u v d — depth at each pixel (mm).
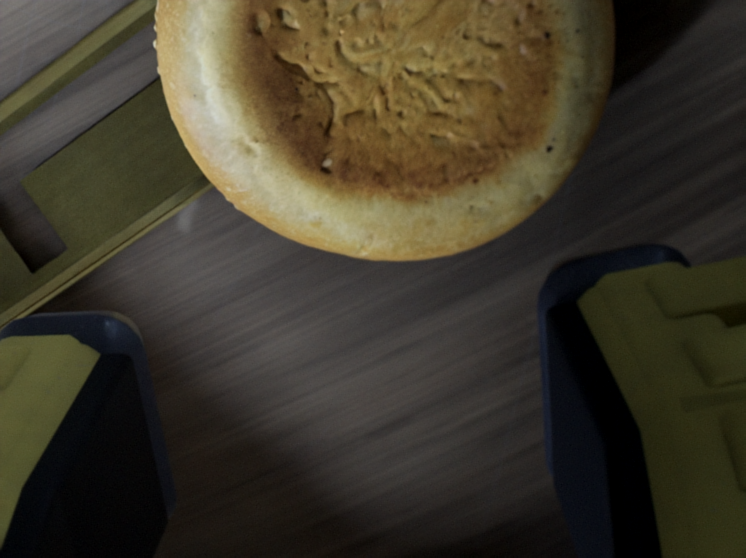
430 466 250
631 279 101
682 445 79
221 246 255
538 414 242
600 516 88
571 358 96
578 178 234
